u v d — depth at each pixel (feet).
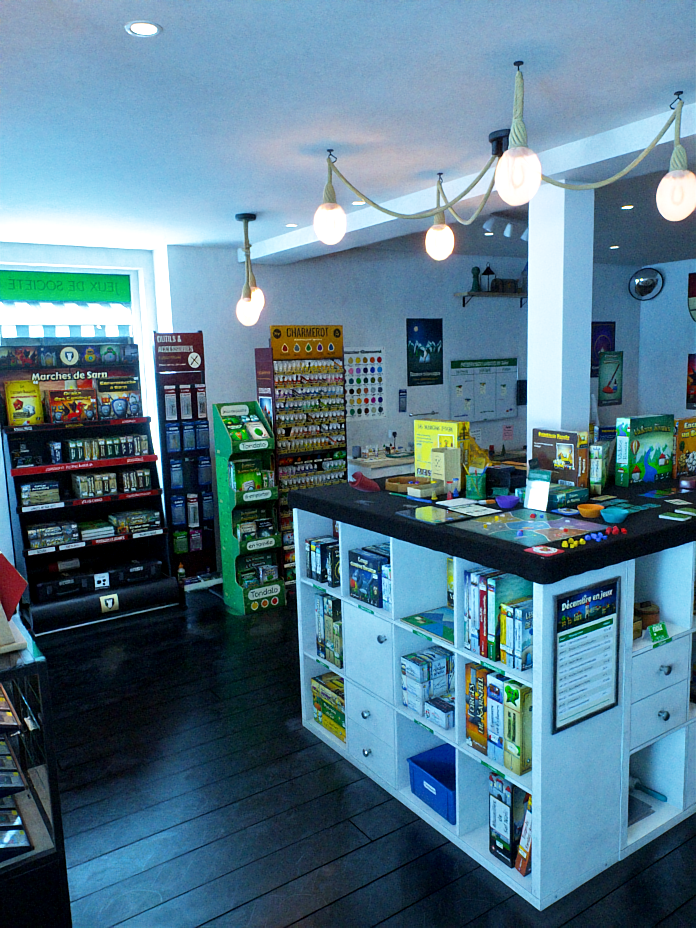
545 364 10.873
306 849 8.601
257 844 8.717
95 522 16.655
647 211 16.008
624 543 7.522
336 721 10.767
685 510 8.652
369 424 20.726
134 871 8.337
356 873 8.180
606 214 16.193
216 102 7.712
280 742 11.001
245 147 9.372
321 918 7.546
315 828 8.978
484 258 22.454
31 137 8.712
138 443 16.698
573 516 8.651
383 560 9.500
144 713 12.056
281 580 16.974
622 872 8.072
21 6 5.551
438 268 21.490
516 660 7.575
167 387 16.497
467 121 8.611
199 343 17.045
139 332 18.154
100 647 14.919
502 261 22.888
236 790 9.818
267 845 8.693
